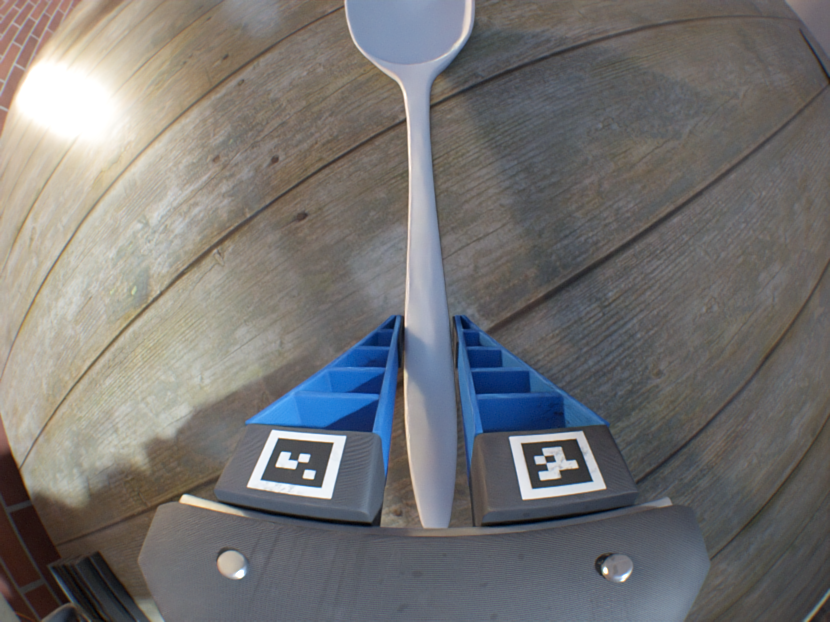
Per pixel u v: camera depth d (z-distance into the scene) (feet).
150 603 0.562
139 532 0.566
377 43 0.525
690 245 0.481
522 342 0.505
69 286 0.613
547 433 0.261
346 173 0.543
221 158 0.571
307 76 0.561
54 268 0.627
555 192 0.509
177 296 0.567
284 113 0.561
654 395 0.479
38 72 0.817
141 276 0.580
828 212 0.424
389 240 0.531
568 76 0.513
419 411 0.460
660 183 0.490
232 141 0.570
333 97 0.553
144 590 0.564
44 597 0.432
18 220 0.687
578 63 0.512
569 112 0.511
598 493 0.202
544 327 0.503
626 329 0.489
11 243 0.689
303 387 0.330
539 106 0.517
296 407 0.323
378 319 0.527
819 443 0.403
